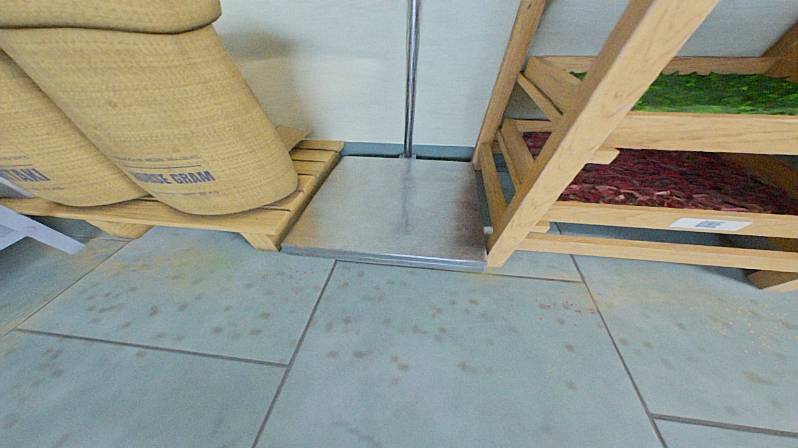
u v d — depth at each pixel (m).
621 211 0.424
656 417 0.389
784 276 0.519
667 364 0.444
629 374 0.434
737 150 0.307
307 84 0.800
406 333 0.490
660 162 0.601
